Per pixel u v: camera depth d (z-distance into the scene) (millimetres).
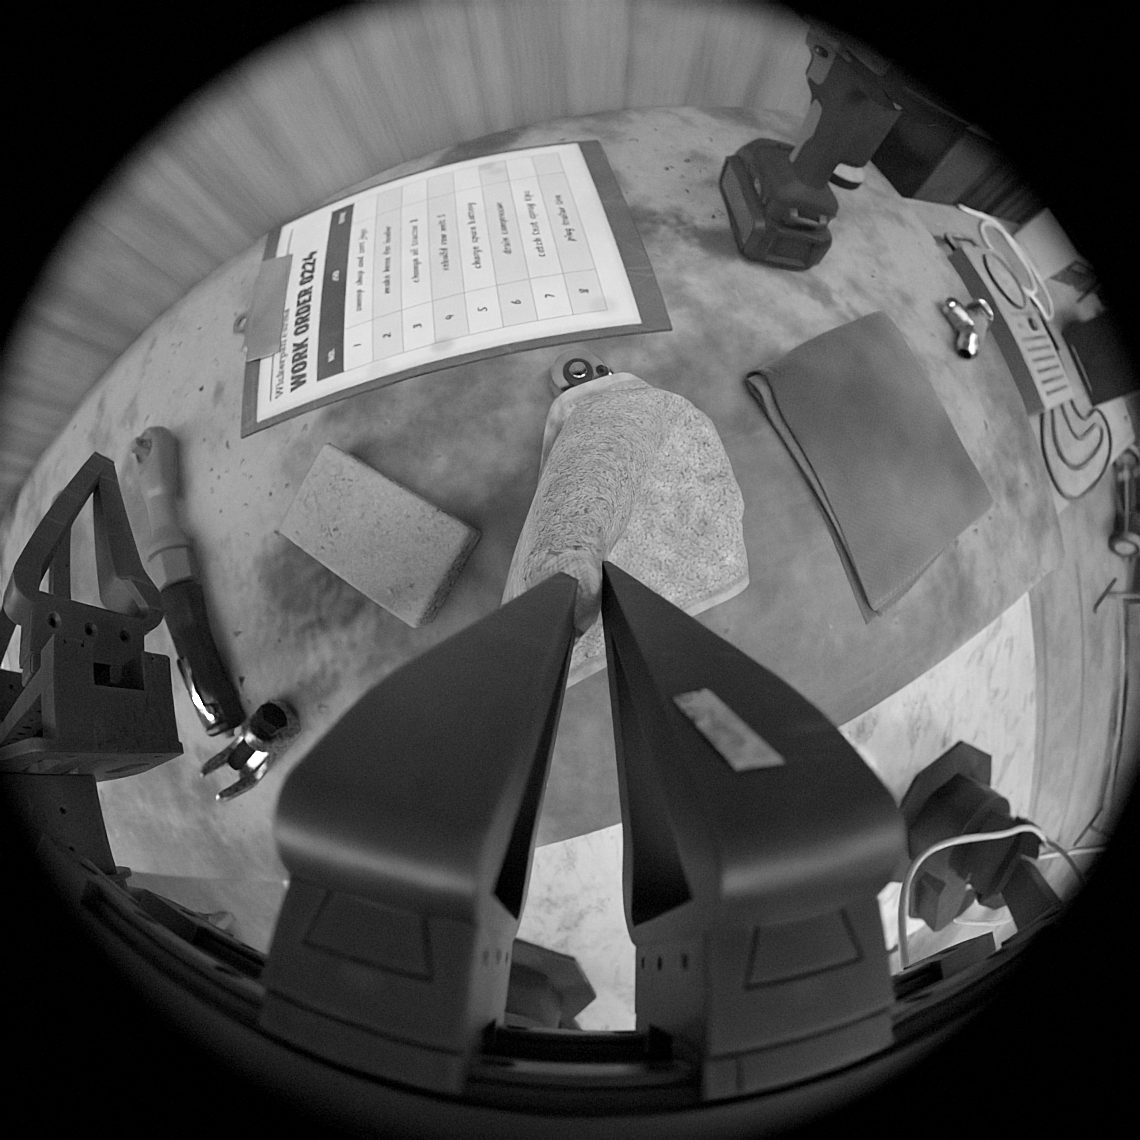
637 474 139
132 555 88
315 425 247
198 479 249
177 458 251
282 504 246
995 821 255
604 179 244
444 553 213
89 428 258
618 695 75
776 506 238
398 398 246
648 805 62
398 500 214
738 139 246
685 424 204
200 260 237
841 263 241
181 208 172
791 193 173
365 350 243
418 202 246
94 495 86
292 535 216
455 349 241
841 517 229
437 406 245
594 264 241
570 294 240
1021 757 346
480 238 244
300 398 244
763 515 238
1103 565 1065
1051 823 1034
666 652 57
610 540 113
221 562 247
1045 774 1053
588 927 360
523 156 246
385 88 169
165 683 70
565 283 241
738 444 240
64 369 210
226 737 223
